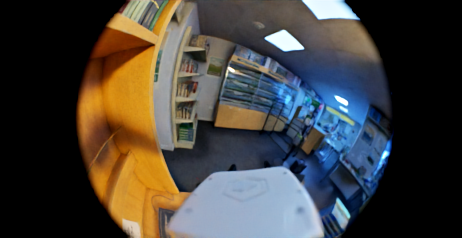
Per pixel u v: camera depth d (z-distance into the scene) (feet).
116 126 0.340
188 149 5.043
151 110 0.463
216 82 7.662
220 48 6.312
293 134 10.555
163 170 0.709
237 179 0.264
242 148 6.685
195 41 2.935
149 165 0.628
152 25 0.176
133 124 0.422
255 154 6.390
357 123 6.751
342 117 10.789
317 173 5.057
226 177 0.285
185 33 2.389
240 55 6.044
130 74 0.280
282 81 7.851
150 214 0.411
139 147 0.512
